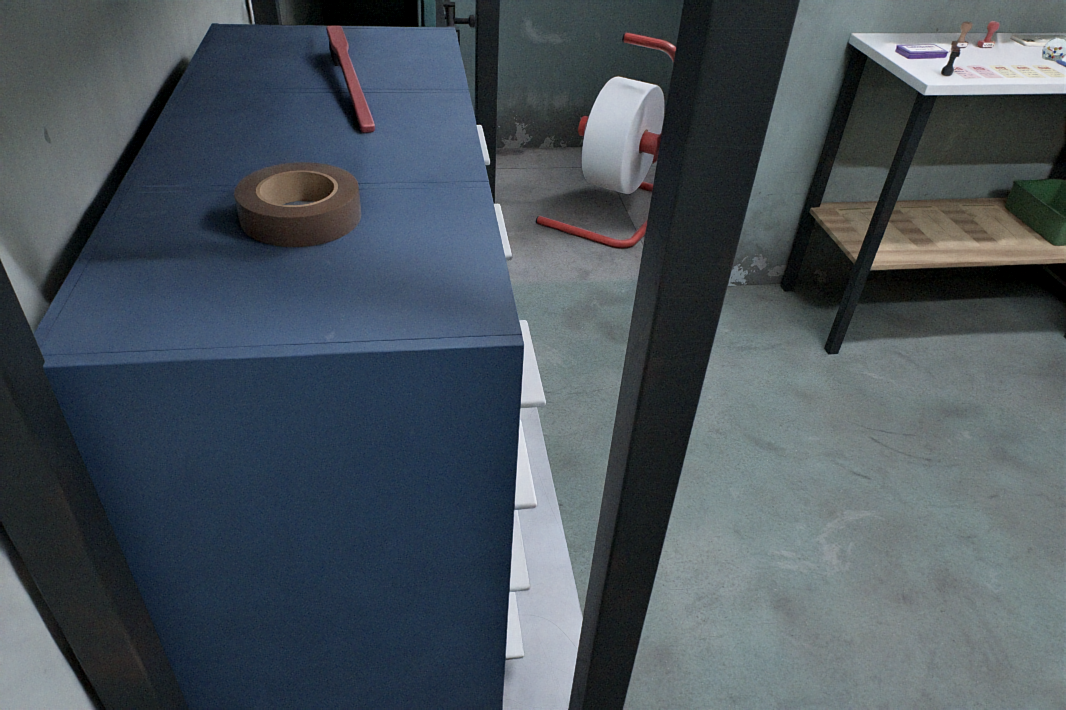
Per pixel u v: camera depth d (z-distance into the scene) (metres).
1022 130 2.440
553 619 0.656
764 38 0.262
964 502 1.940
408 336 0.361
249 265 0.401
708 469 1.983
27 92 0.412
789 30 0.262
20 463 0.331
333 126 0.543
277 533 0.418
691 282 0.321
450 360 0.361
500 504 0.428
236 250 0.412
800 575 1.745
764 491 1.934
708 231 0.306
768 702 1.511
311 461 0.389
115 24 0.542
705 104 0.274
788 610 1.673
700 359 0.348
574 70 3.274
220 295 0.379
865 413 2.181
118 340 0.349
